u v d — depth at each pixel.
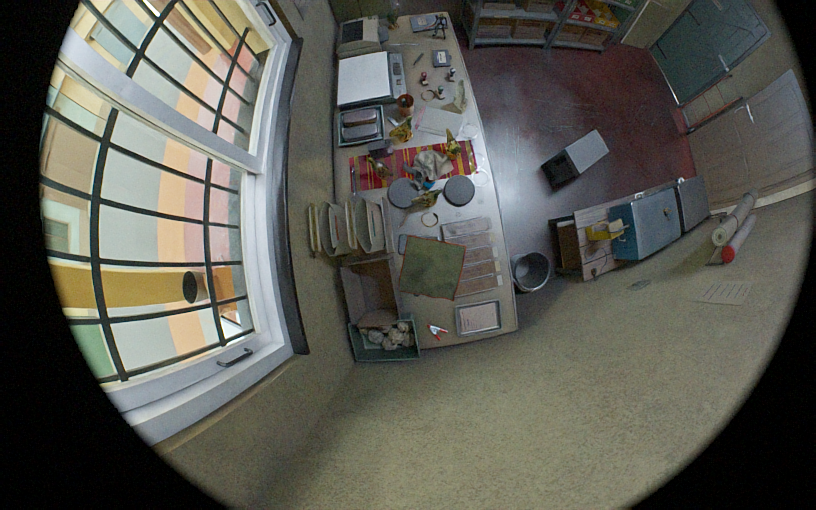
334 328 0.717
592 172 1.856
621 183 1.826
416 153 1.036
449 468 0.219
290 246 0.567
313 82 0.903
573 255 1.565
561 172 1.621
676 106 2.061
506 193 1.819
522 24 1.903
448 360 0.757
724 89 1.178
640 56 2.302
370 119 1.035
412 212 0.974
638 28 2.000
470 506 0.103
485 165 1.022
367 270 0.910
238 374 0.255
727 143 1.234
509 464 0.200
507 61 2.152
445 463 0.237
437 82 1.132
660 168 1.862
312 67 0.893
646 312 0.579
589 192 1.810
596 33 1.952
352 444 0.296
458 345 0.882
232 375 0.241
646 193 1.356
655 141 1.946
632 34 2.133
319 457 0.225
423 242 0.929
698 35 1.306
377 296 0.882
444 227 0.933
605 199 1.791
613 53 2.267
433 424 0.386
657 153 1.908
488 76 2.098
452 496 0.136
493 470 0.193
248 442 0.142
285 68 0.702
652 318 0.516
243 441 0.134
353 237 0.681
